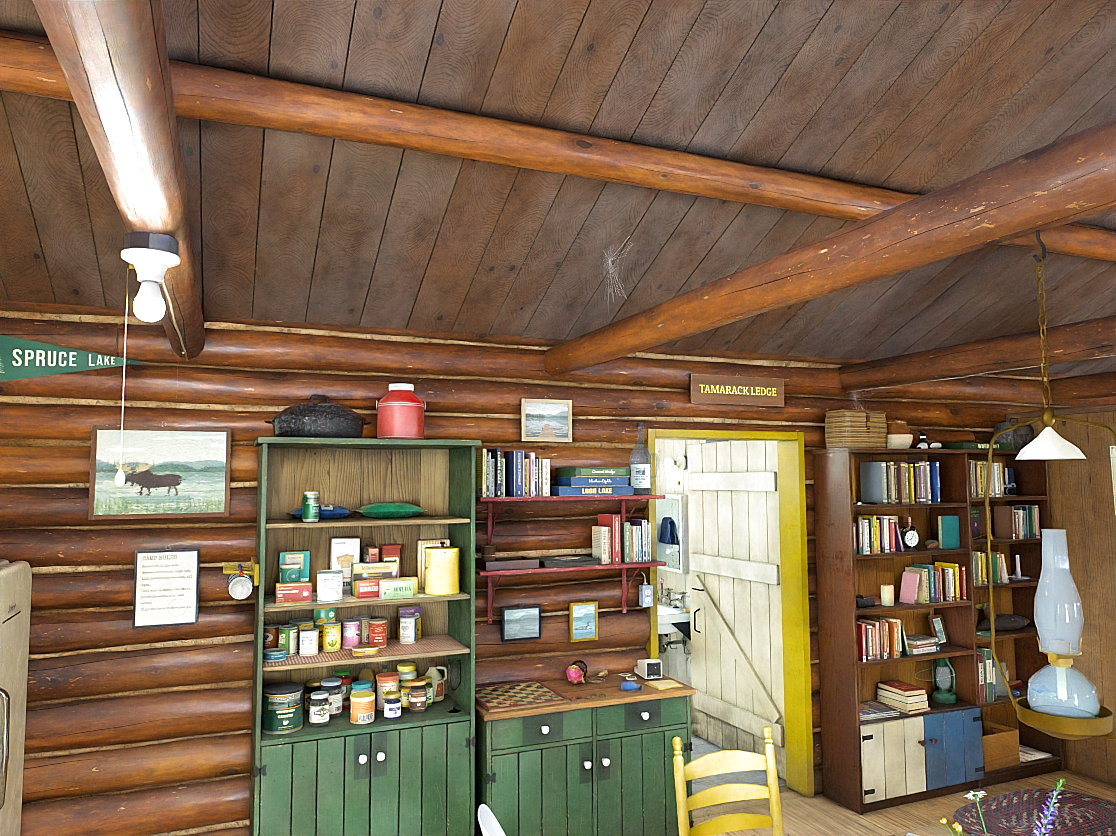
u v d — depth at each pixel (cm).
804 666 448.0
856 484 470.5
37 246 291.2
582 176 287.5
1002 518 491.3
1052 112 319.0
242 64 240.8
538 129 275.0
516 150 271.0
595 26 249.6
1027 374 541.7
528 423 393.0
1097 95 314.7
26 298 314.2
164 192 146.6
